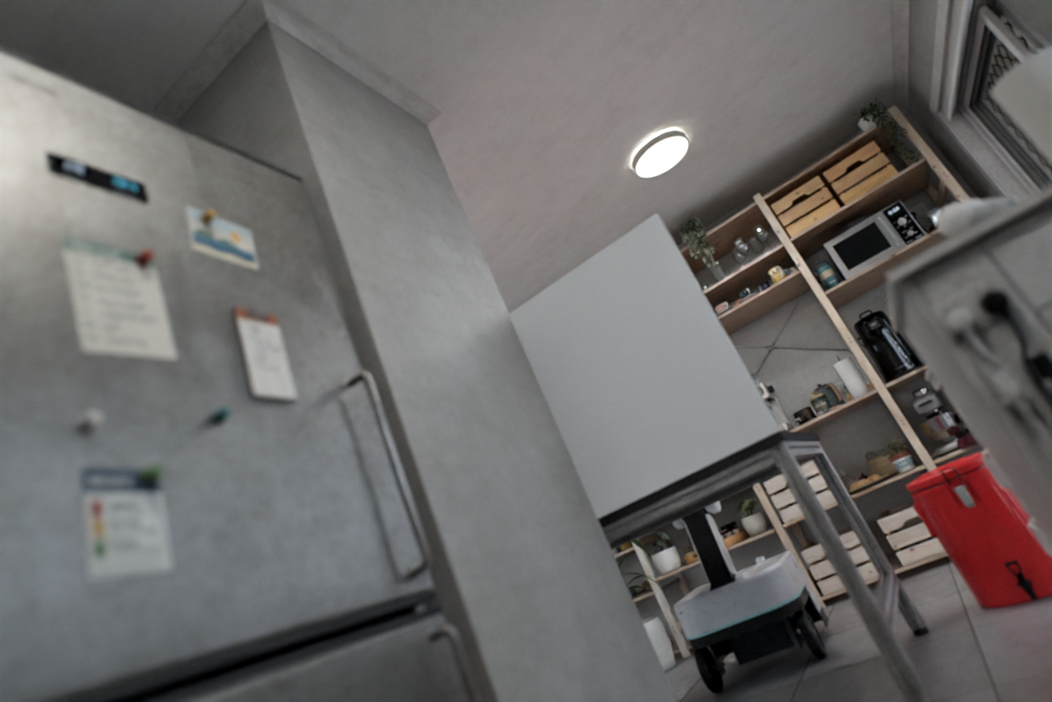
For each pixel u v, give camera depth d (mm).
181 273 1177
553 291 2308
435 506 1390
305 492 1148
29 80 1122
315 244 1570
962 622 2219
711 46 2897
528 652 1385
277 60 1877
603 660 1604
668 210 4149
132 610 819
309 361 1336
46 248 983
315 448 1223
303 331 1369
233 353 1180
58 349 917
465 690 1150
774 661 2813
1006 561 2170
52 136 1100
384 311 1626
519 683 1310
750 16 2819
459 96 2584
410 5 2136
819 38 3149
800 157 4198
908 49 3440
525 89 2692
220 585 931
